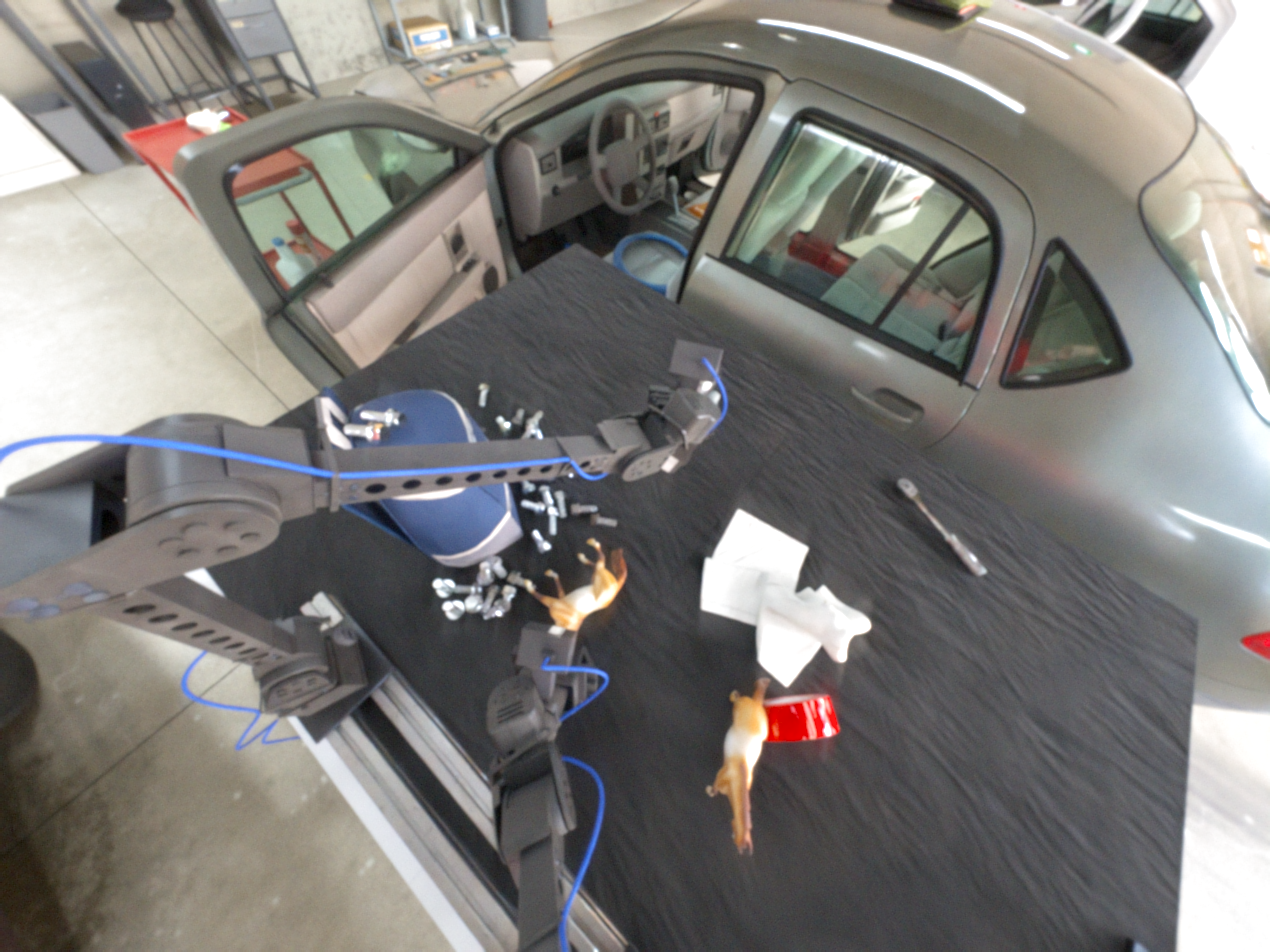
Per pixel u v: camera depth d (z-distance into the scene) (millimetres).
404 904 1196
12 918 1122
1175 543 919
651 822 625
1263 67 2387
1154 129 944
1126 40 3389
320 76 3692
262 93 3109
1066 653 803
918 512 934
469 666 709
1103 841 659
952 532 916
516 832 381
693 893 590
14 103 2524
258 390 2033
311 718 618
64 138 2600
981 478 1078
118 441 213
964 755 703
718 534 868
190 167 652
